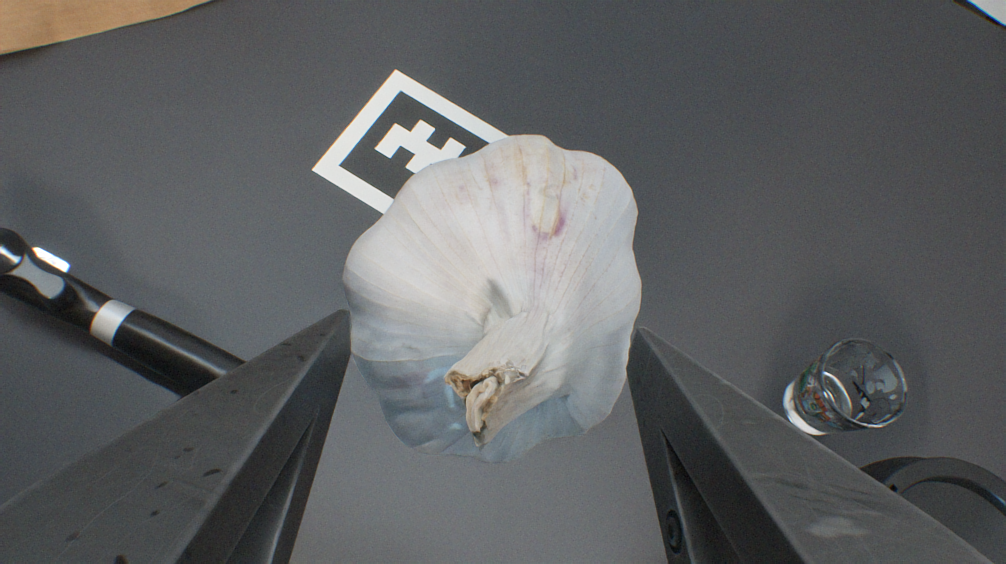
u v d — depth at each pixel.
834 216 0.514
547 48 0.536
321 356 0.113
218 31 0.509
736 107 0.537
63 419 0.410
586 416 0.134
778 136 0.532
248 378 0.103
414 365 0.127
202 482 0.081
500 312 0.123
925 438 0.464
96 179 0.462
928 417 0.469
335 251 0.463
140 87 0.488
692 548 0.107
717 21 0.563
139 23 0.504
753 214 0.507
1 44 0.475
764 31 0.564
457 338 0.125
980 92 0.568
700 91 0.538
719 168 0.517
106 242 0.448
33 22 0.481
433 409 0.132
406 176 0.487
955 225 0.522
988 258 0.516
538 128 0.511
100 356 0.424
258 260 0.455
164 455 0.085
